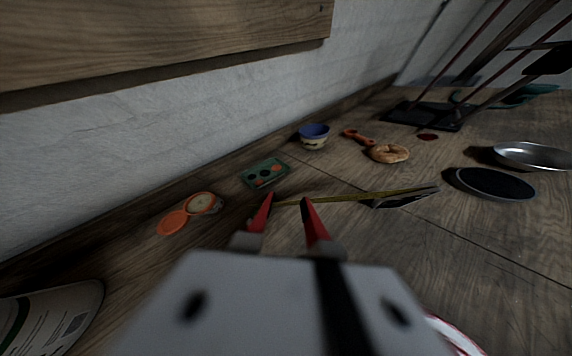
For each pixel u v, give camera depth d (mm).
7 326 120
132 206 224
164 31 124
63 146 143
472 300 133
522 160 239
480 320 123
